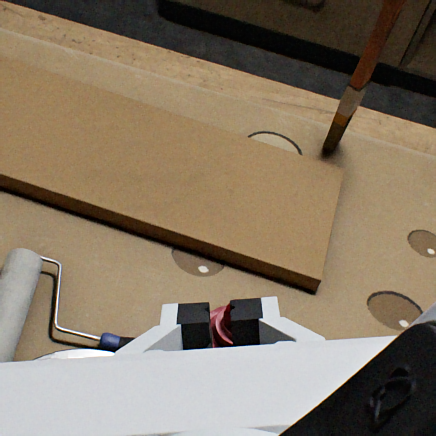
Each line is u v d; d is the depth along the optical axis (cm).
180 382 20.3
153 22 233.5
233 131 85.4
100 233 74.1
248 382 20.1
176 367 20.9
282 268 73.9
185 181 77.6
